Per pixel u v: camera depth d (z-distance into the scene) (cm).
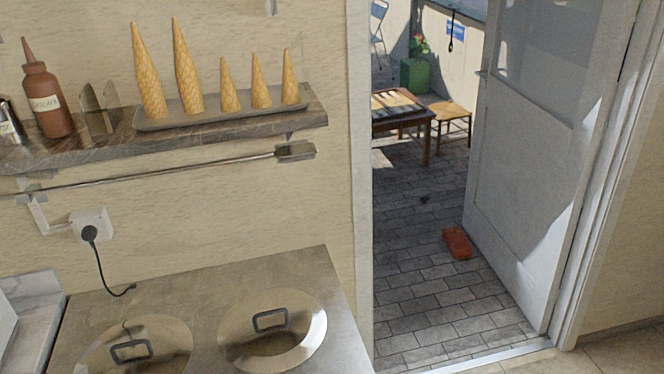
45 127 95.0
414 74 474.3
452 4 408.3
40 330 118.4
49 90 92.0
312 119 99.8
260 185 130.2
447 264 266.1
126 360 108.2
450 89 459.1
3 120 91.6
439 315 234.6
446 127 418.3
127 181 120.0
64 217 120.8
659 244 189.9
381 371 209.0
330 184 135.8
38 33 98.3
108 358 109.2
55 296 128.5
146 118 101.8
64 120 96.0
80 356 112.0
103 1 98.2
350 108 124.0
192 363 109.9
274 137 123.8
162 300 127.9
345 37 114.8
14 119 93.3
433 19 468.6
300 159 117.1
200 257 137.7
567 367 205.8
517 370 205.8
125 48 103.9
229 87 100.1
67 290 132.2
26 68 89.6
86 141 94.3
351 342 112.6
